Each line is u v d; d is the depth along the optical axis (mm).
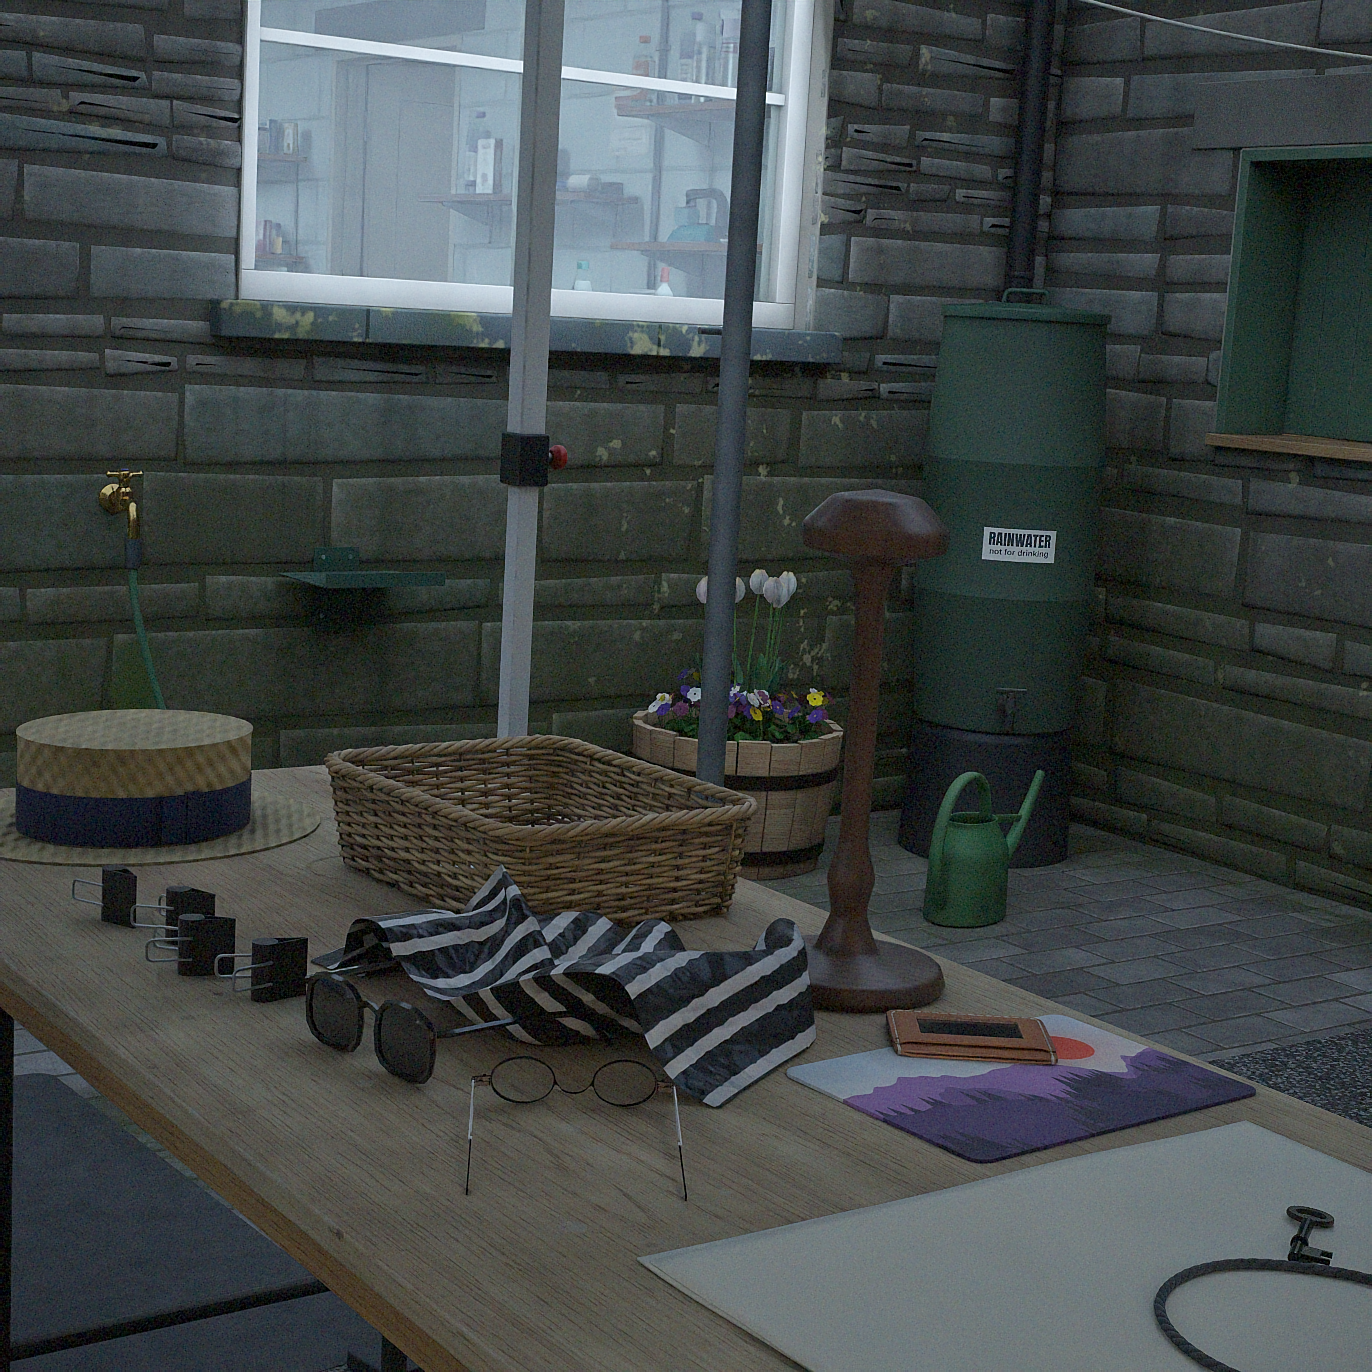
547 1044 1381
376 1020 1326
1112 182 5344
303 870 1775
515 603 2355
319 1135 1221
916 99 5240
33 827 1817
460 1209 1132
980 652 4971
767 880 4814
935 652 5041
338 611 4606
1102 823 5474
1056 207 5511
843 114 5137
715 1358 987
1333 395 5092
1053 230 5511
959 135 5336
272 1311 2649
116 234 4229
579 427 4864
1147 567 5312
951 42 5279
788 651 5300
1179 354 5208
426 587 4720
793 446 5214
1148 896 4867
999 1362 993
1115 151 5332
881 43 5163
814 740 4795
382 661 4689
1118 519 5382
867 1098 1321
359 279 4584
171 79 4231
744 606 5211
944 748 5054
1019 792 5024
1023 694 4911
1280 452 4932
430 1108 1271
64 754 1795
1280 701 5014
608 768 1858
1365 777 4830
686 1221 1134
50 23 4088
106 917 1601
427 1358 1116
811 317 5173
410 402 4629
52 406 4209
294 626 4571
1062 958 4341
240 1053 1344
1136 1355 1008
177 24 4229
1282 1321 1052
